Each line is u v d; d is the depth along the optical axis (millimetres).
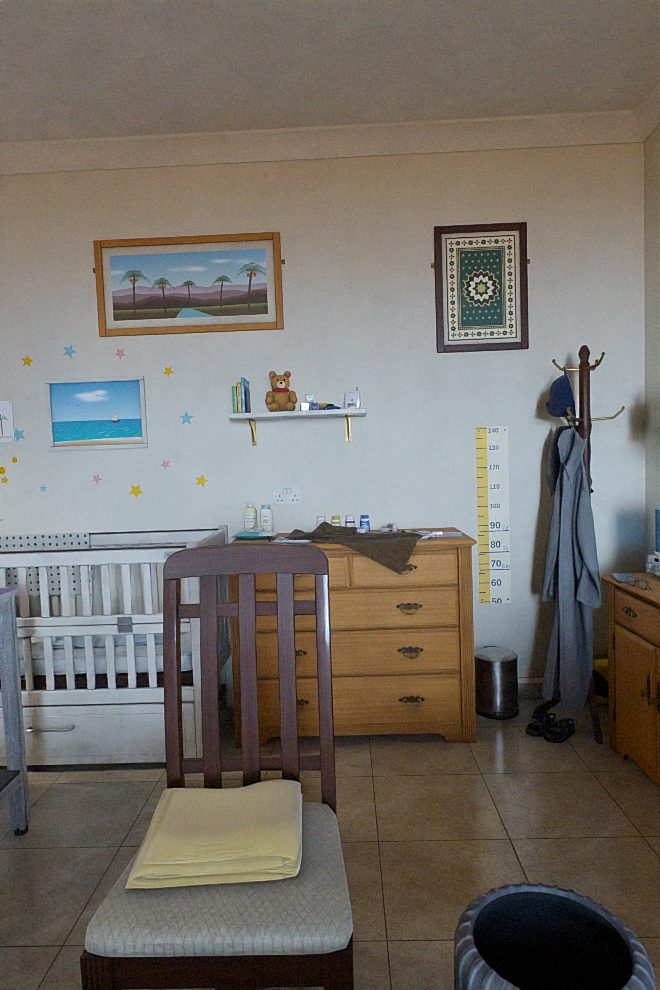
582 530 2728
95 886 1911
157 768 2643
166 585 1540
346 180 3111
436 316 3121
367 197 3114
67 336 3198
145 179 3137
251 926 1090
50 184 3151
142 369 3199
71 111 2809
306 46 2428
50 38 2331
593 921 1070
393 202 3112
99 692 2604
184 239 3127
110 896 1179
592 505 3183
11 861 2049
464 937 1002
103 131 2985
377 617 2742
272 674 2775
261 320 3155
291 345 3171
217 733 1522
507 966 1137
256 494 3225
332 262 3139
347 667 2760
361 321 3154
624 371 3136
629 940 982
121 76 2572
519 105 2894
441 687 2755
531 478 3183
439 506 3204
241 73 2581
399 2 2212
